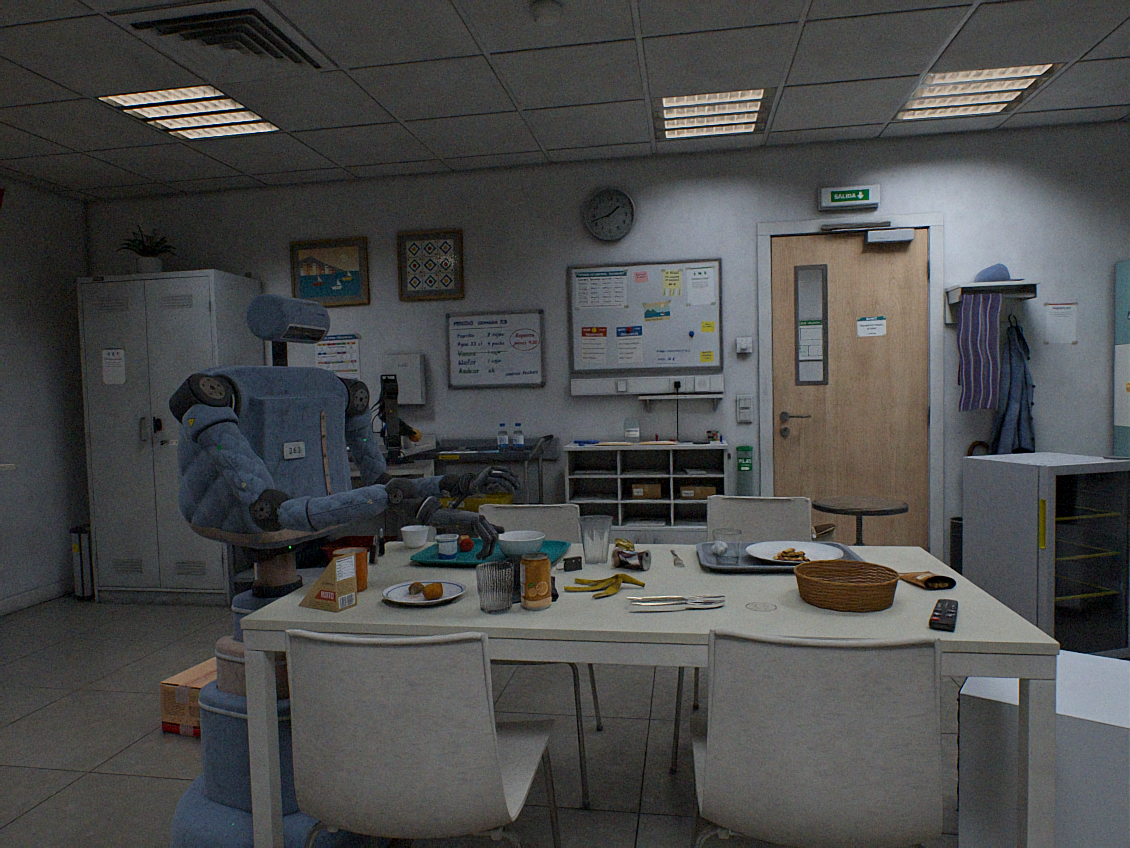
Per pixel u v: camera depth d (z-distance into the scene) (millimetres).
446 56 2906
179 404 1645
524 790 1419
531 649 1462
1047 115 3692
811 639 1170
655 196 4208
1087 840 1554
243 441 1654
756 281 4140
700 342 4198
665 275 4210
